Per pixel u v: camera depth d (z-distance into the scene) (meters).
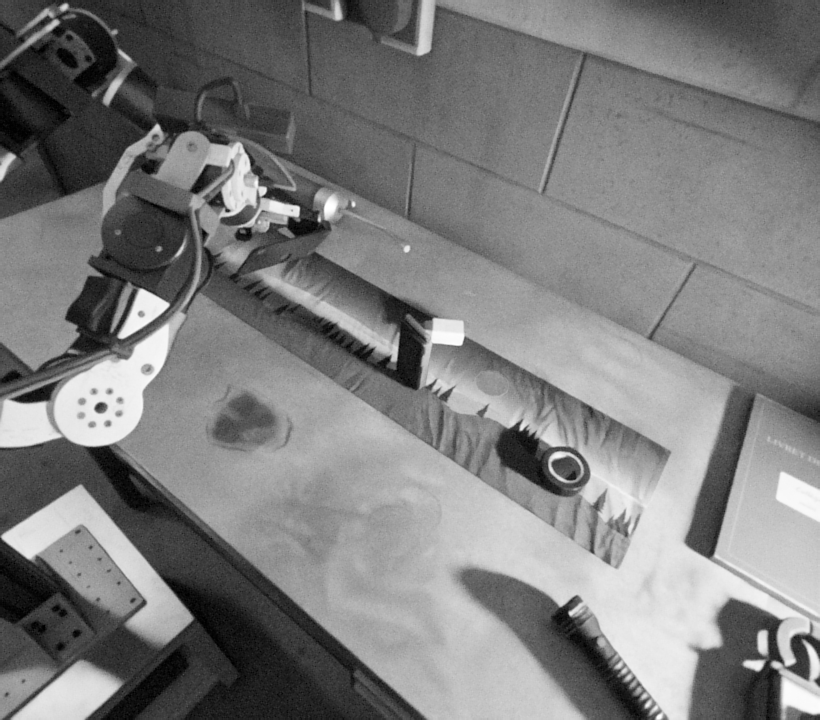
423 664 0.483
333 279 0.845
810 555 0.583
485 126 0.787
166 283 0.397
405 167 0.926
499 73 0.728
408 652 0.489
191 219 0.381
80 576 0.847
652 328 0.817
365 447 0.638
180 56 1.117
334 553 0.546
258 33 0.949
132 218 0.389
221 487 0.583
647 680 0.493
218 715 1.133
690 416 0.724
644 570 0.566
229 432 0.632
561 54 0.667
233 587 1.314
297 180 0.936
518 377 0.740
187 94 0.466
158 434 0.621
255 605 1.290
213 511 0.563
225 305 0.780
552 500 0.612
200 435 0.626
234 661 1.204
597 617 0.528
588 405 0.717
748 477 0.647
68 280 0.784
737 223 0.659
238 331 0.748
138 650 0.793
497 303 0.848
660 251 0.738
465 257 0.925
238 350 0.724
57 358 0.410
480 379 0.730
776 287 0.675
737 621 0.539
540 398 0.717
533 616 0.522
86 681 0.761
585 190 0.752
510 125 0.763
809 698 0.468
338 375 0.709
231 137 0.438
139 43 1.175
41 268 0.796
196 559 1.351
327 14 0.802
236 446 0.620
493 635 0.506
